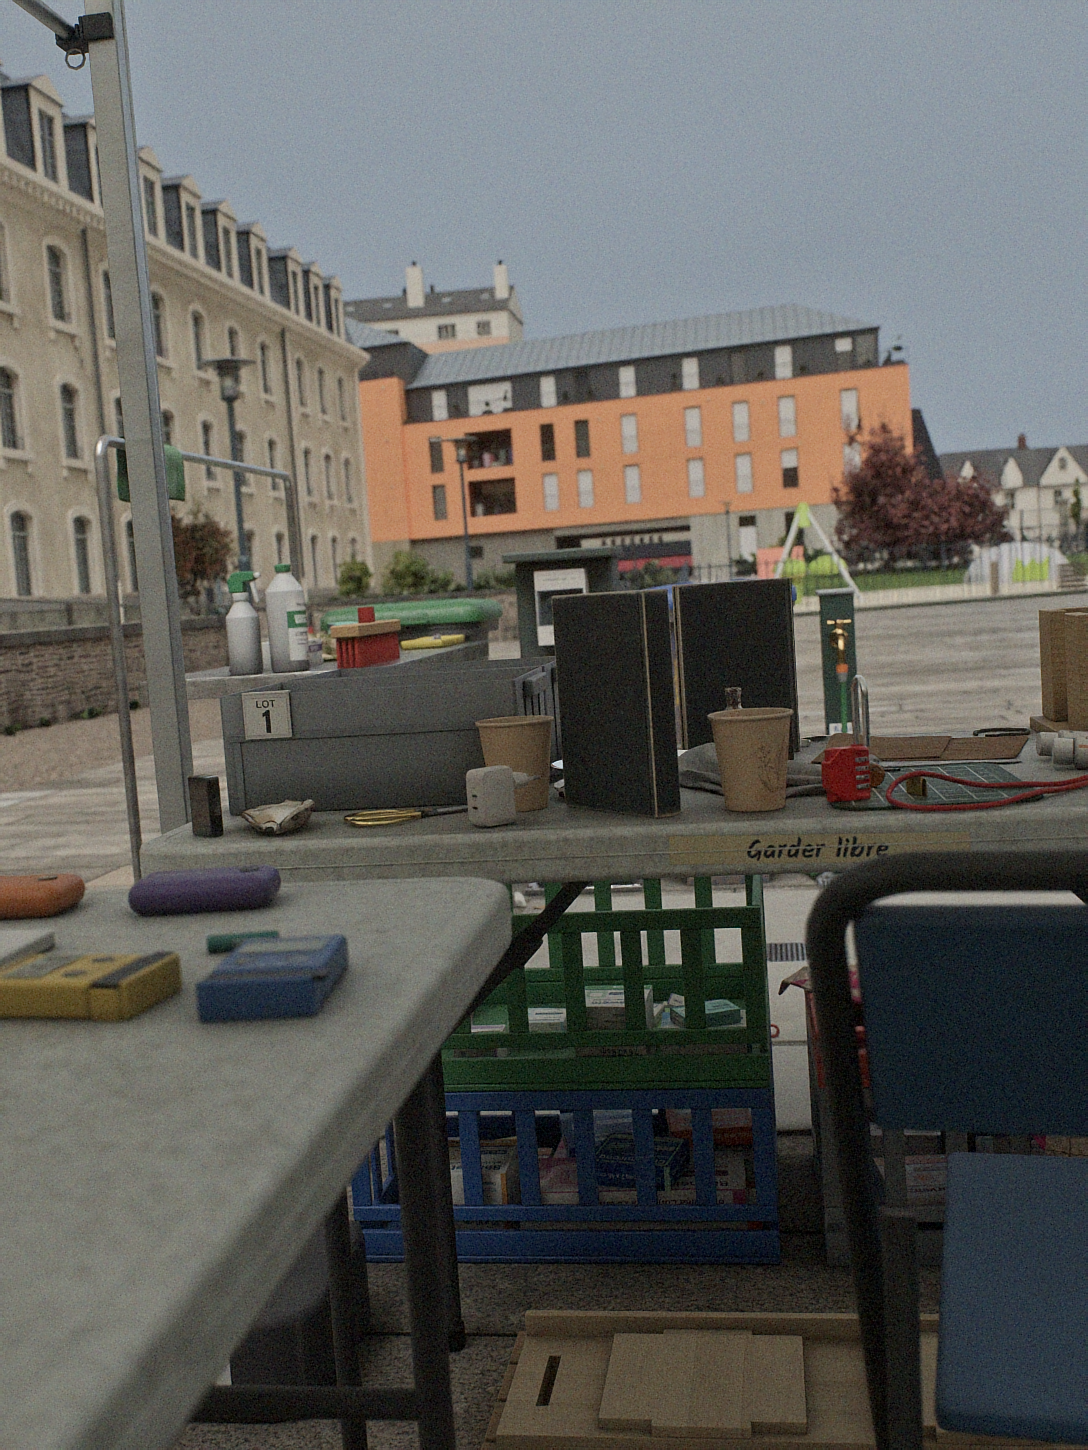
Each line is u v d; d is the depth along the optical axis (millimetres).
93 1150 578
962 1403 872
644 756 1283
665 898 4352
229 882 1010
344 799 1457
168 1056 693
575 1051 2172
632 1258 2049
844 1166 884
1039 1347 924
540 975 2430
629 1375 1581
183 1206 518
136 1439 418
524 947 1566
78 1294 456
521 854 1255
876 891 750
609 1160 2087
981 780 1347
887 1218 876
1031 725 1737
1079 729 1535
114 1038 729
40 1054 711
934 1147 2267
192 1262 476
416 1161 956
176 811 1986
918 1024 803
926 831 1201
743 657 1653
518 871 1257
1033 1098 817
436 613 4412
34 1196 536
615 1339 1659
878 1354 989
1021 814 1190
